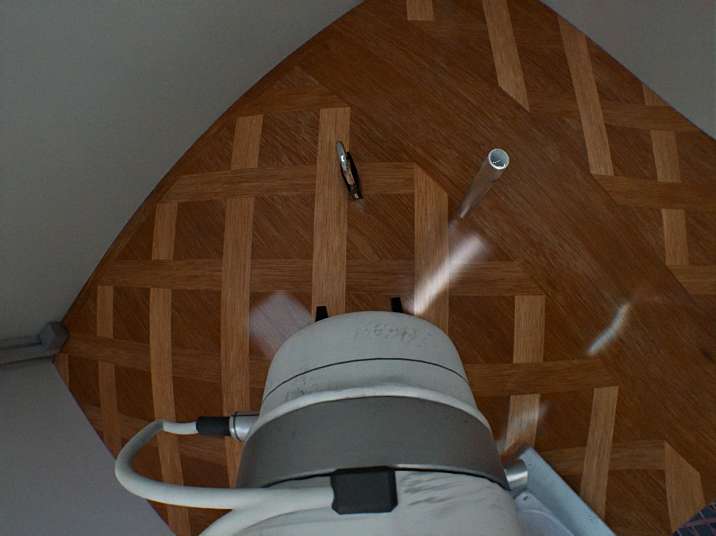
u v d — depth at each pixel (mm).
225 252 388
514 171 362
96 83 236
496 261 357
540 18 371
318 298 373
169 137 362
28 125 220
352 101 387
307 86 394
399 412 79
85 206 324
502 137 366
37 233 291
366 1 398
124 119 289
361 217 375
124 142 311
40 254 311
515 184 360
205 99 360
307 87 394
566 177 355
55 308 386
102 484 346
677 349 323
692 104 327
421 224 368
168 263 396
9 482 291
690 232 331
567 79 362
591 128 355
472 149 368
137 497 370
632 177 345
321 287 374
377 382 102
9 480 291
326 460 69
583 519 305
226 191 394
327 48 397
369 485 59
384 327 125
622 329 334
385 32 391
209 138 403
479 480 68
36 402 353
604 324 338
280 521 59
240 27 308
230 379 377
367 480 60
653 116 346
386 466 62
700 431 314
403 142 377
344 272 373
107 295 404
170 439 380
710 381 316
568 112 359
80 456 350
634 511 314
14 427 320
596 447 326
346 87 389
